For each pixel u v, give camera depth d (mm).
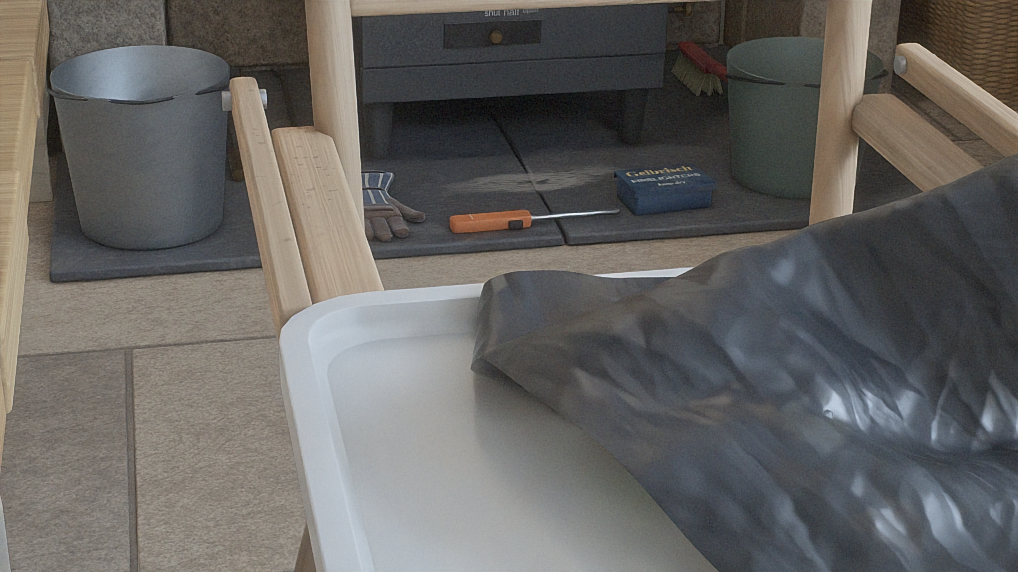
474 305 725
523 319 699
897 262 648
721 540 543
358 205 1004
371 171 2783
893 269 649
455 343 713
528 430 649
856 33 1027
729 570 535
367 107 2848
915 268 645
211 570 1840
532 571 566
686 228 2653
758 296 624
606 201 2737
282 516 1937
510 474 620
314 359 693
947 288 639
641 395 592
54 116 3123
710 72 3185
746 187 2795
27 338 2323
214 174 2554
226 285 2483
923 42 3272
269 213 810
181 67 2652
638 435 574
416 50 2771
